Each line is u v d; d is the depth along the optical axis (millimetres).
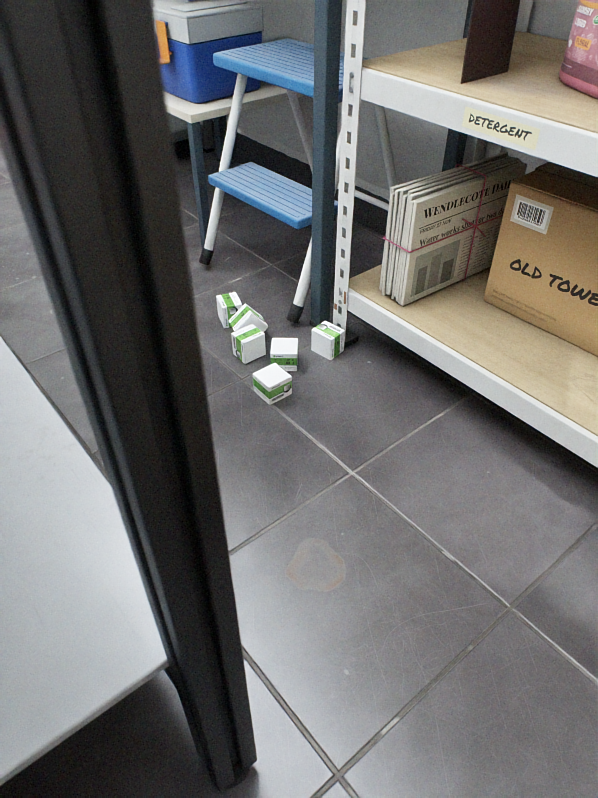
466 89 783
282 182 1259
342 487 931
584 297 933
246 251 1491
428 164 1359
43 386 1109
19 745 445
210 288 1363
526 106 729
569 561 833
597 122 685
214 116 1313
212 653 458
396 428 1027
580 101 744
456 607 781
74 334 259
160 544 328
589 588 802
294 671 720
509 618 770
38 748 444
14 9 162
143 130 202
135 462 282
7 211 1661
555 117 698
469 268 1126
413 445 997
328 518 887
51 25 169
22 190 220
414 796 624
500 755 652
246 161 1891
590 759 649
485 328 1022
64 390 1101
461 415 1051
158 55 192
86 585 543
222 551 372
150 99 198
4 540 579
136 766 644
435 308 1068
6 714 461
